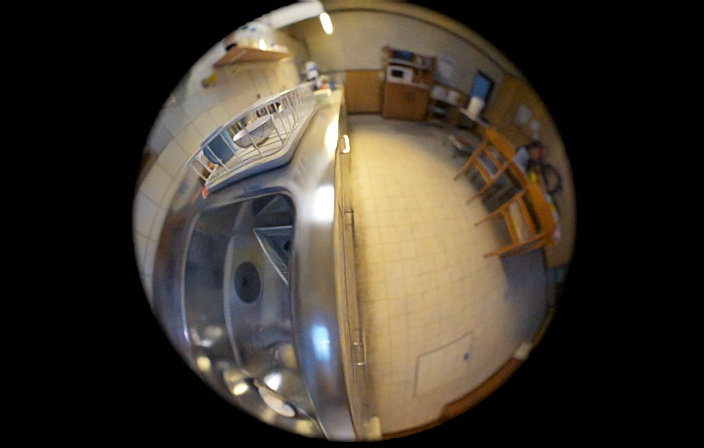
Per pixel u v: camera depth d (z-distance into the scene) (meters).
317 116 0.315
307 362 0.070
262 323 0.221
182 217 0.144
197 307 0.106
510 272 0.637
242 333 0.190
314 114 0.331
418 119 1.900
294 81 0.773
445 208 1.072
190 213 0.179
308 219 0.146
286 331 0.219
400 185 1.212
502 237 0.848
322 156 0.200
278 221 0.270
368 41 0.655
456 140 1.324
